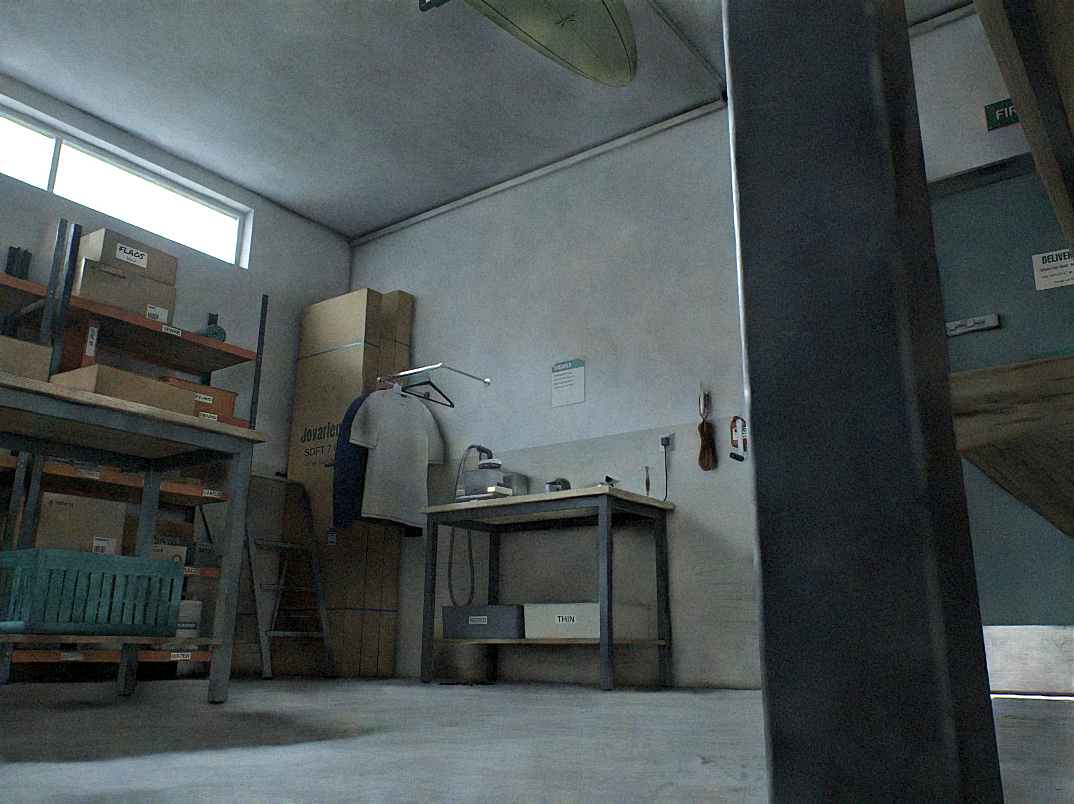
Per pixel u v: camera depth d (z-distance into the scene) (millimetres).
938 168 3752
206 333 4512
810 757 185
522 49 4153
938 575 180
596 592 4299
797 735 187
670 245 4498
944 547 187
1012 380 182
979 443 183
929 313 212
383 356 5282
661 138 4688
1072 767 1305
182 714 2107
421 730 1770
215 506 4940
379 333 5281
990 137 3650
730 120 234
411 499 4809
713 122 4509
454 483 5028
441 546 4980
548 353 4825
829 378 201
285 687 3507
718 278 4283
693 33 4033
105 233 4182
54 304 4021
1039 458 189
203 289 5099
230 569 2618
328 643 4619
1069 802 998
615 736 1692
